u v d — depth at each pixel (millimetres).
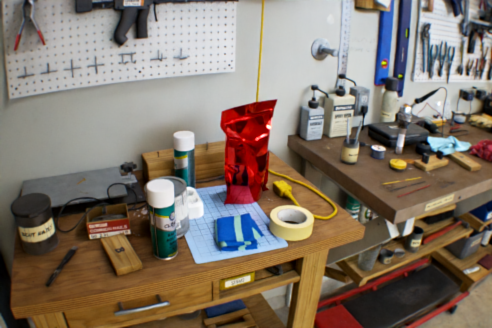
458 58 1819
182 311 1034
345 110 1551
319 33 1466
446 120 1902
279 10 1363
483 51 1867
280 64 1456
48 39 1069
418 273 2096
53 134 1219
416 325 1731
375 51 1608
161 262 938
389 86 1613
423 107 1872
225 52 1327
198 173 1319
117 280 868
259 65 1338
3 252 1292
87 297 816
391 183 1233
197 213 1113
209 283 1027
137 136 1348
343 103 1533
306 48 1471
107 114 1272
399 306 1863
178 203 992
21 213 873
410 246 1667
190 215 1108
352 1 1464
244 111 1100
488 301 1941
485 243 2213
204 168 1322
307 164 1650
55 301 786
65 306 802
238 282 1115
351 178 1260
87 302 821
